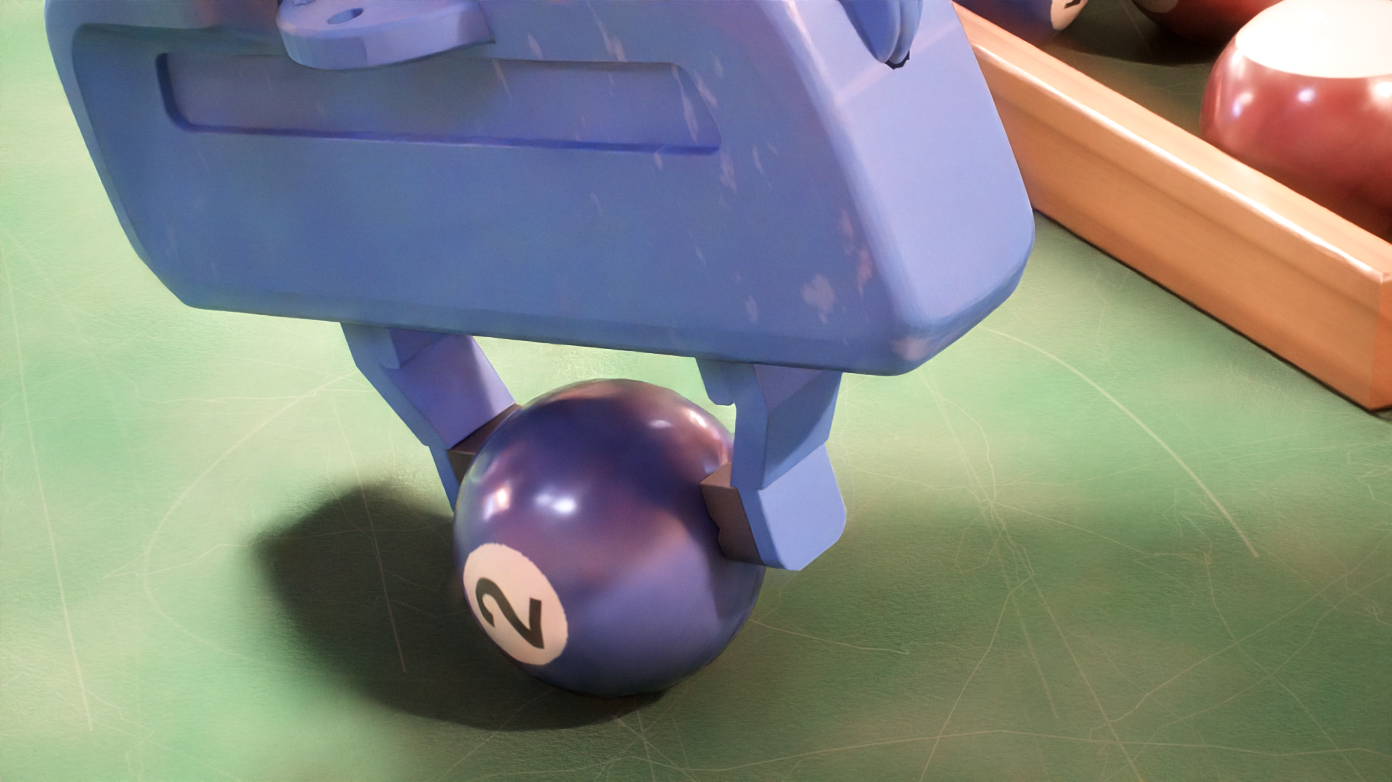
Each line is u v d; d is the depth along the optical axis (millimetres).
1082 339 780
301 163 664
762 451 628
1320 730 668
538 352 780
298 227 674
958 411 758
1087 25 901
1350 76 769
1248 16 866
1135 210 794
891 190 572
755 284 594
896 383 767
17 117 871
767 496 637
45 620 704
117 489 740
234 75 669
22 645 697
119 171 700
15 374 777
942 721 672
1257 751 663
